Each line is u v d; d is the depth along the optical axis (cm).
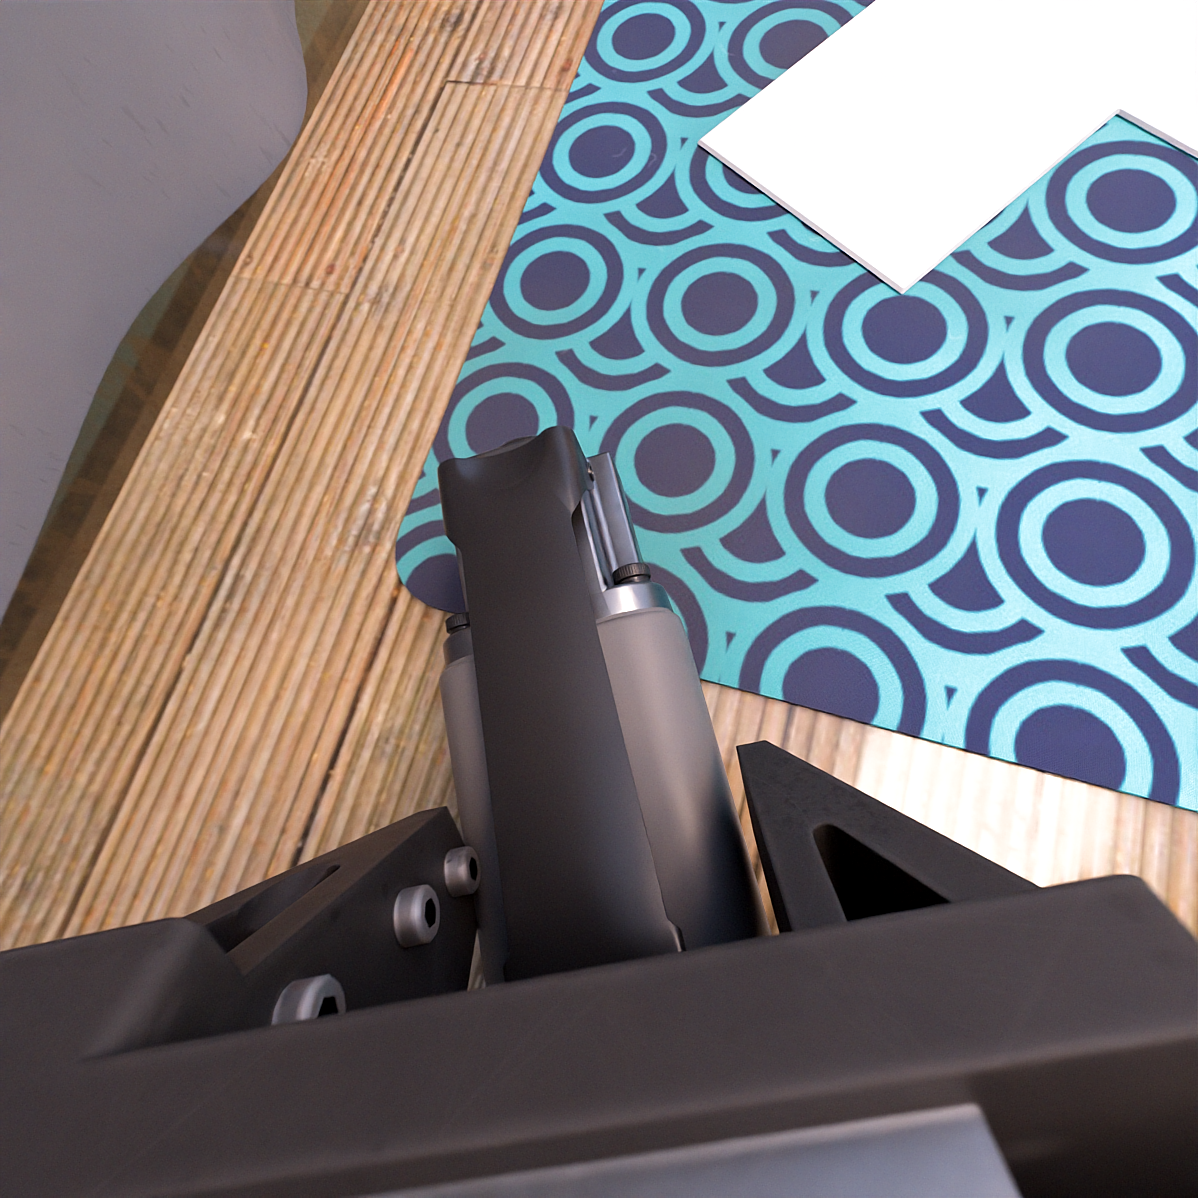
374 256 17.6
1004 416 13.5
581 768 8.1
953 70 16.0
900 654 12.5
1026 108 15.4
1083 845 11.3
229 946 6.2
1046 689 11.9
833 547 13.2
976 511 13.0
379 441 15.8
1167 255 14.0
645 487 14.2
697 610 13.3
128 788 14.2
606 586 9.7
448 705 9.7
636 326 15.4
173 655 15.0
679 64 17.6
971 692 12.1
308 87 31.8
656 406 14.7
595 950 7.3
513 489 9.8
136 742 14.5
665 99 17.3
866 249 14.9
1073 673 11.9
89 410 25.7
